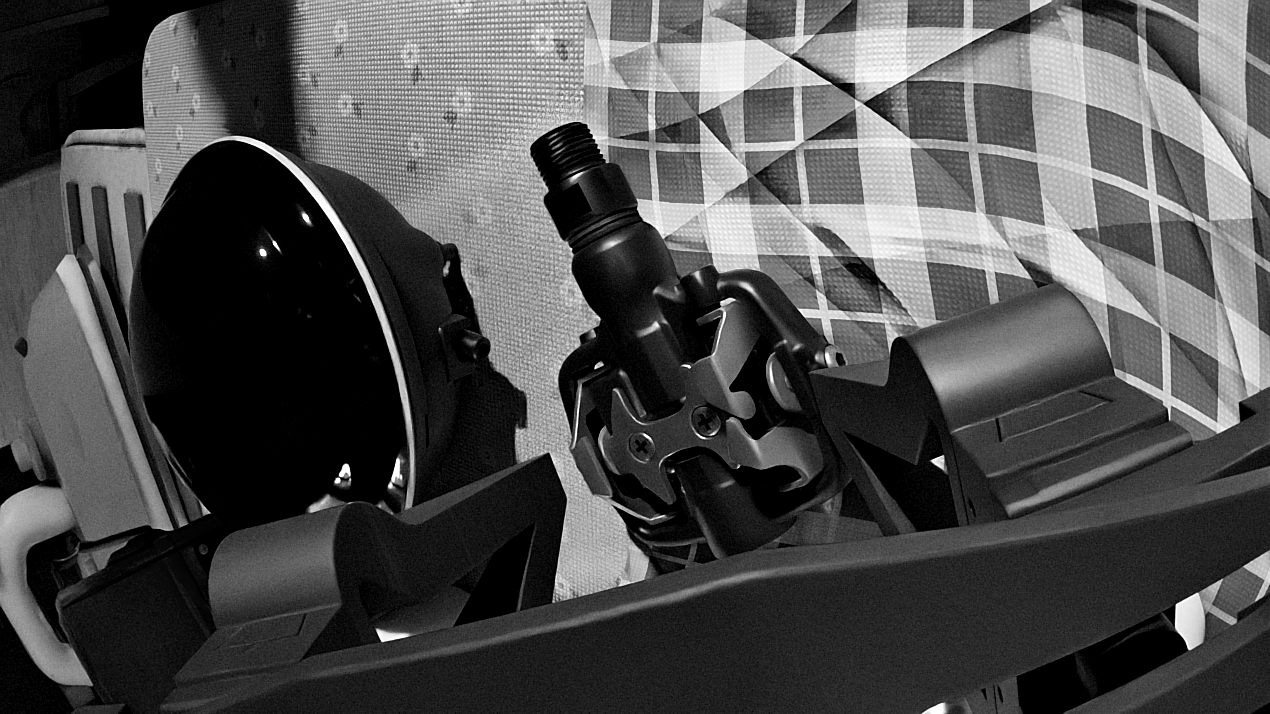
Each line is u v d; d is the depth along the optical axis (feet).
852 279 0.576
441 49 0.733
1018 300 0.282
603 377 0.637
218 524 0.935
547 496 0.515
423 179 0.799
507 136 0.720
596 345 0.633
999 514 0.223
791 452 0.544
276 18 0.865
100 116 7.556
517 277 0.765
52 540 8.025
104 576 0.813
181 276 0.643
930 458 0.320
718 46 0.574
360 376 0.636
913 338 0.283
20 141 6.772
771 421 0.567
